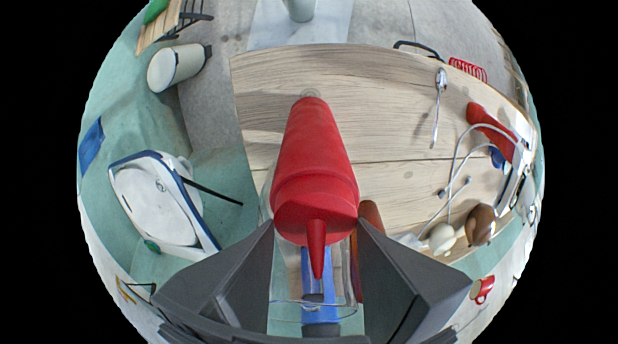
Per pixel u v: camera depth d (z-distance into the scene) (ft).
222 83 3.173
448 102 0.736
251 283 0.206
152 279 1.284
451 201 1.176
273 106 0.783
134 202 1.446
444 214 1.263
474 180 1.063
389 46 2.768
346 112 0.805
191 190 1.341
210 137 3.851
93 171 0.715
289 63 0.675
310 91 0.749
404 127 0.840
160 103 2.534
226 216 2.308
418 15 2.125
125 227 1.460
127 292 0.481
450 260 1.379
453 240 1.137
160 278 1.353
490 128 0.544
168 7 0.828
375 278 0.220
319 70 0.696
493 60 1.944
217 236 2.033
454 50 2.445
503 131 0.425
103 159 1.020
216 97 3.332
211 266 0.168
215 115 3.562
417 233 1.374
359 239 0.318
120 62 0.770
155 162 0.915
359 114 0.809
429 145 0.834
